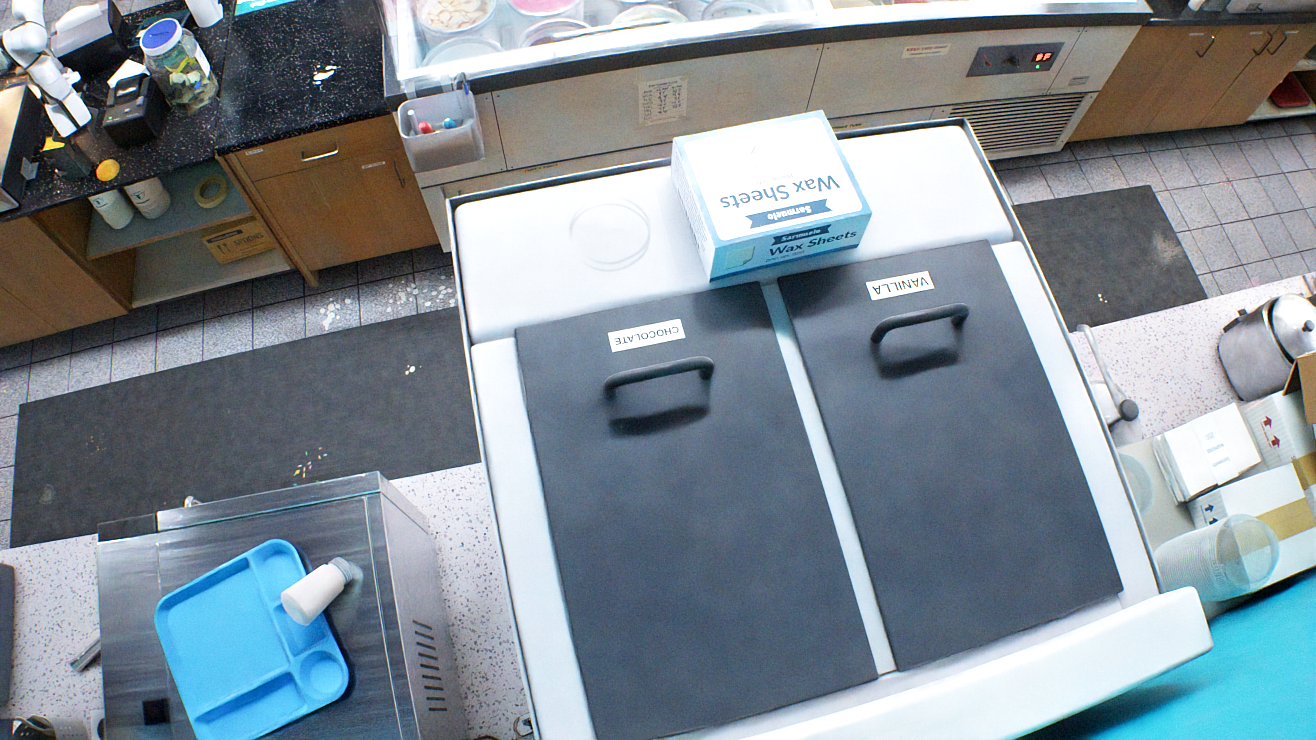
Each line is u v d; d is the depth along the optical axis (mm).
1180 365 1707
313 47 2113
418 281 2731
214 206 2314
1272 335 1521
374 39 2127
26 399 2467
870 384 762
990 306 803
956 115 2650
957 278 815
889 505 714
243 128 1986
